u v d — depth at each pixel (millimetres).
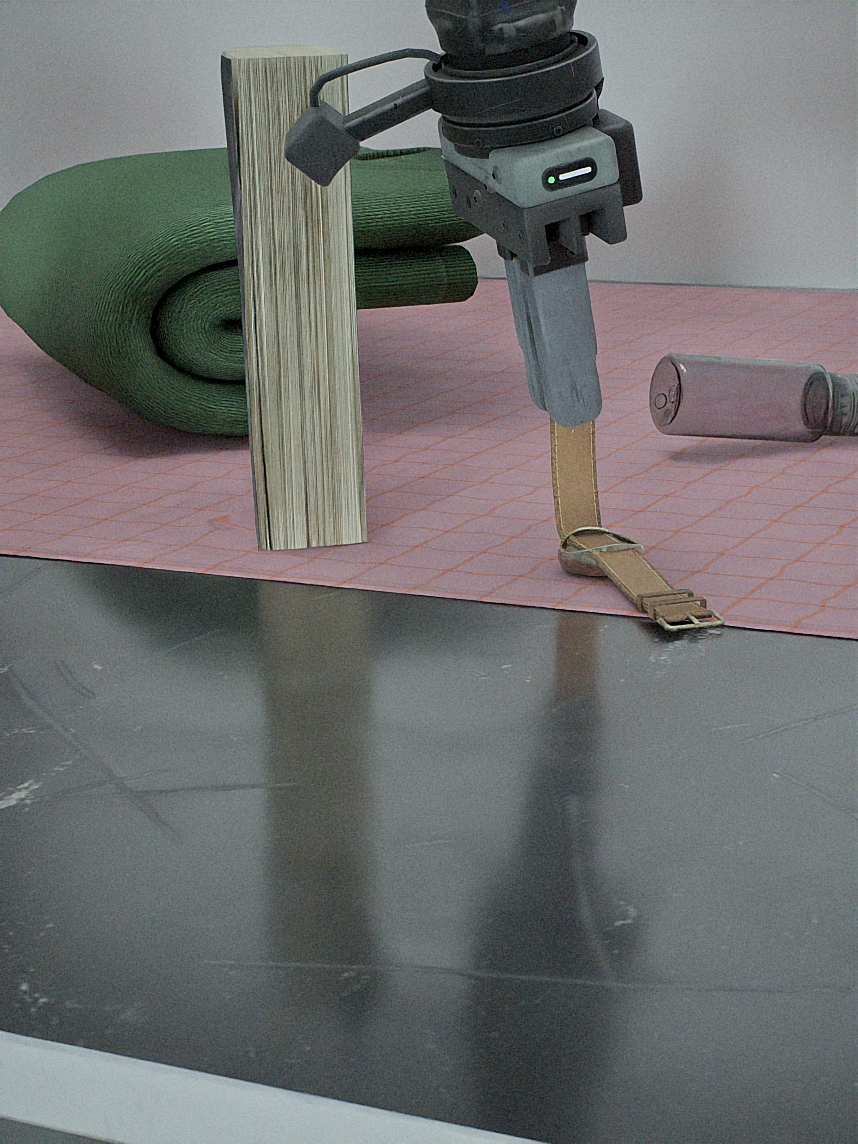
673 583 839
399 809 630
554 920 555
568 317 839
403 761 667
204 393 1077
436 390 1219
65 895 580
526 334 857
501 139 801
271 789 648
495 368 1276
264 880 585
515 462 1043
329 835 613
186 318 1068
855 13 1485
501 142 801
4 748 689
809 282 1537
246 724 704
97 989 526
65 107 1758
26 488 1023
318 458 896
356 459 900
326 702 722
